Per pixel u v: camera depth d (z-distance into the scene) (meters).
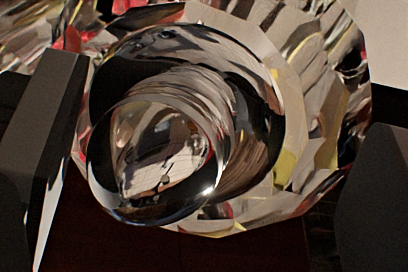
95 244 1.884
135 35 0.112
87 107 0.119
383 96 2.066
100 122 0.100
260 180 0.117
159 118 0.096
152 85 0.105
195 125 0.097
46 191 0.084
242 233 2.092
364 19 0.418
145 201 0.091
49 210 0.097
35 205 0.084
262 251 2.087
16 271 0.066
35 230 0.085
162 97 0.100
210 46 0.109
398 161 0.106
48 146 0.087
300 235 2.173
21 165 0.082
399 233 0.099
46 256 1.809
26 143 0.087
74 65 0.107
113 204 0.091
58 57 0.108
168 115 0.096
